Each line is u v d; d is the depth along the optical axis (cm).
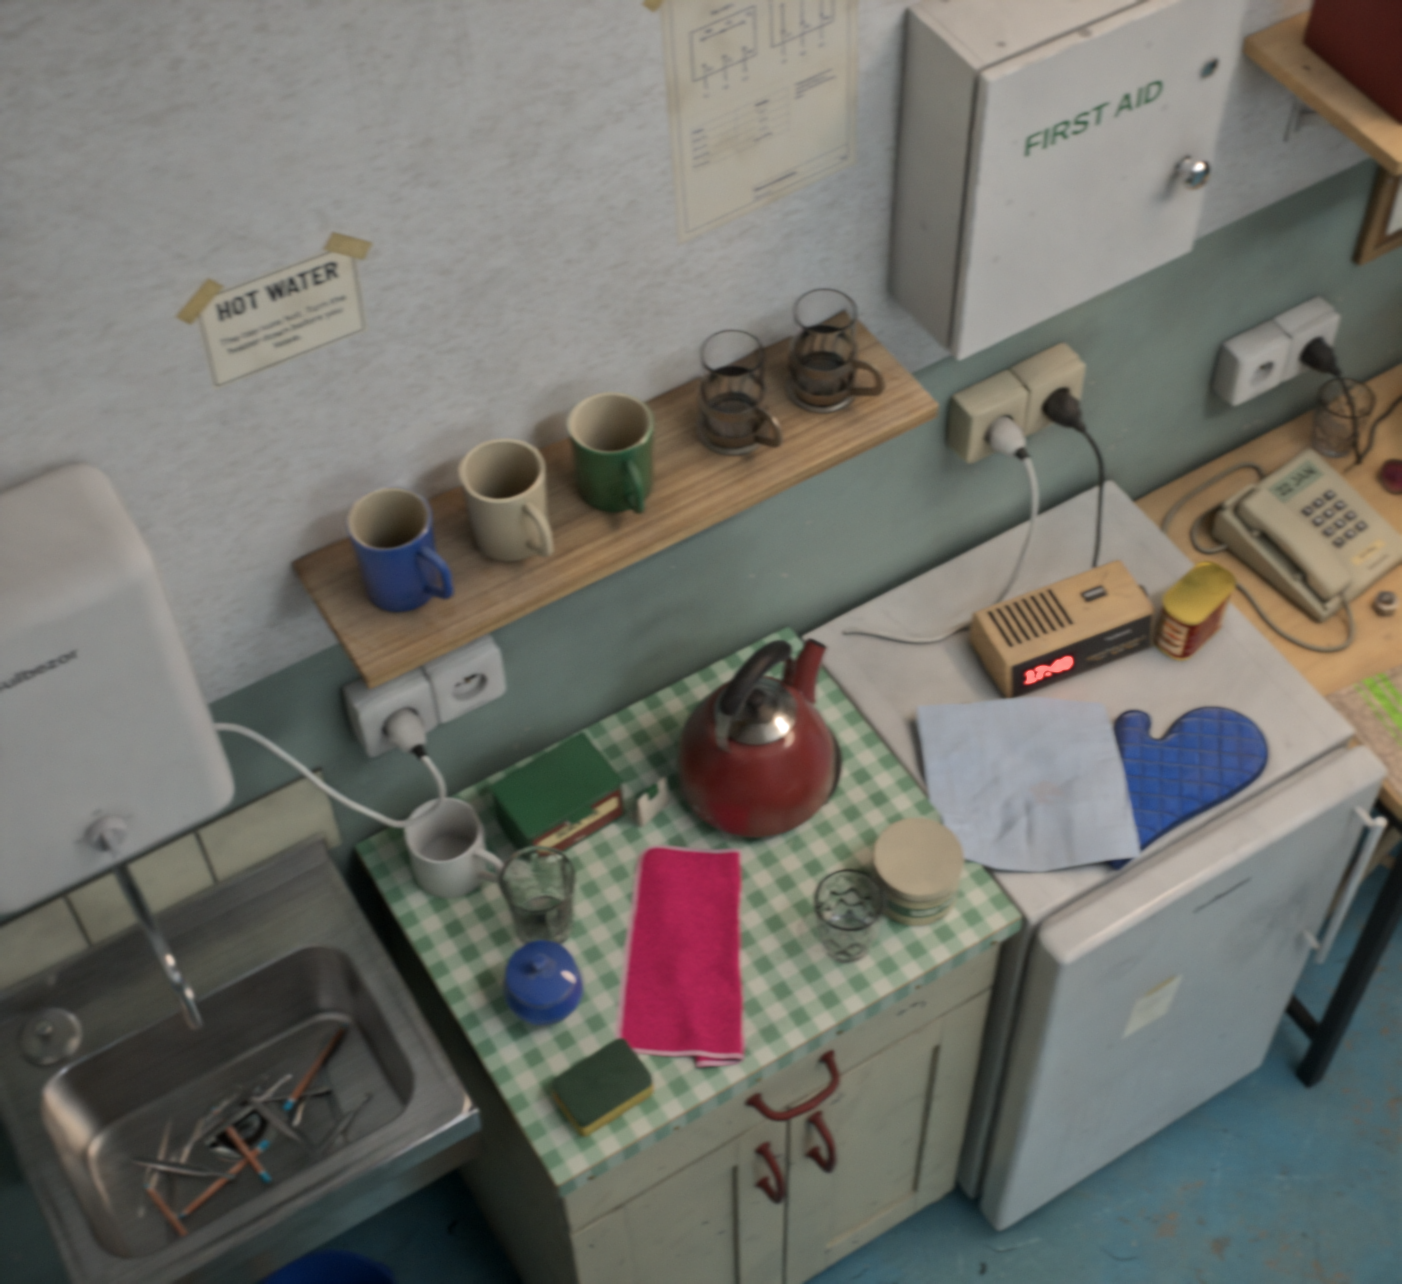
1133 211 218.2
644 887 239.5
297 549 204.0
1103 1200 307.0
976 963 244.1
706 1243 262.2
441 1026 252.6
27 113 155.0
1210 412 284.9
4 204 159.3
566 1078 222.2
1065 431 267.6
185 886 231.0
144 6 154.2
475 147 181.0
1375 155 220.0
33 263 164.5
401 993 230.4
